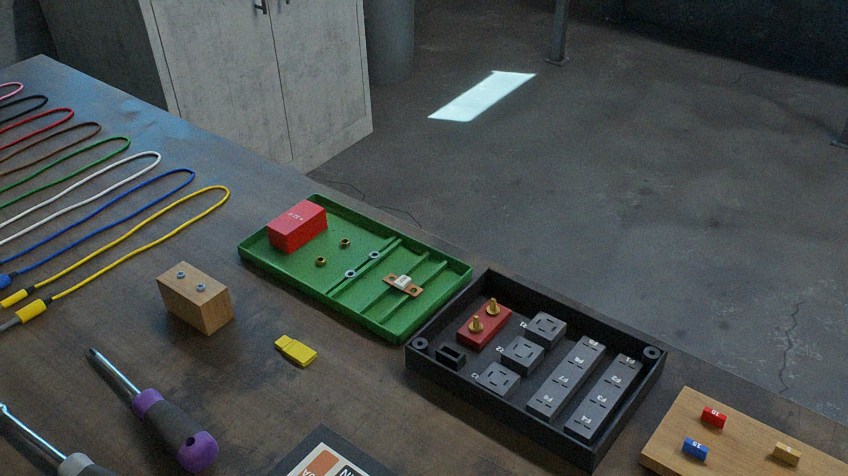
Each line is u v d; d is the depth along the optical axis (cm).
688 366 71.9
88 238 89.6
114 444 66.5
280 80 235.6
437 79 315.0
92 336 76.9
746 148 267.6
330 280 82.2
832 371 187.3
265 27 222.7
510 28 353.6
